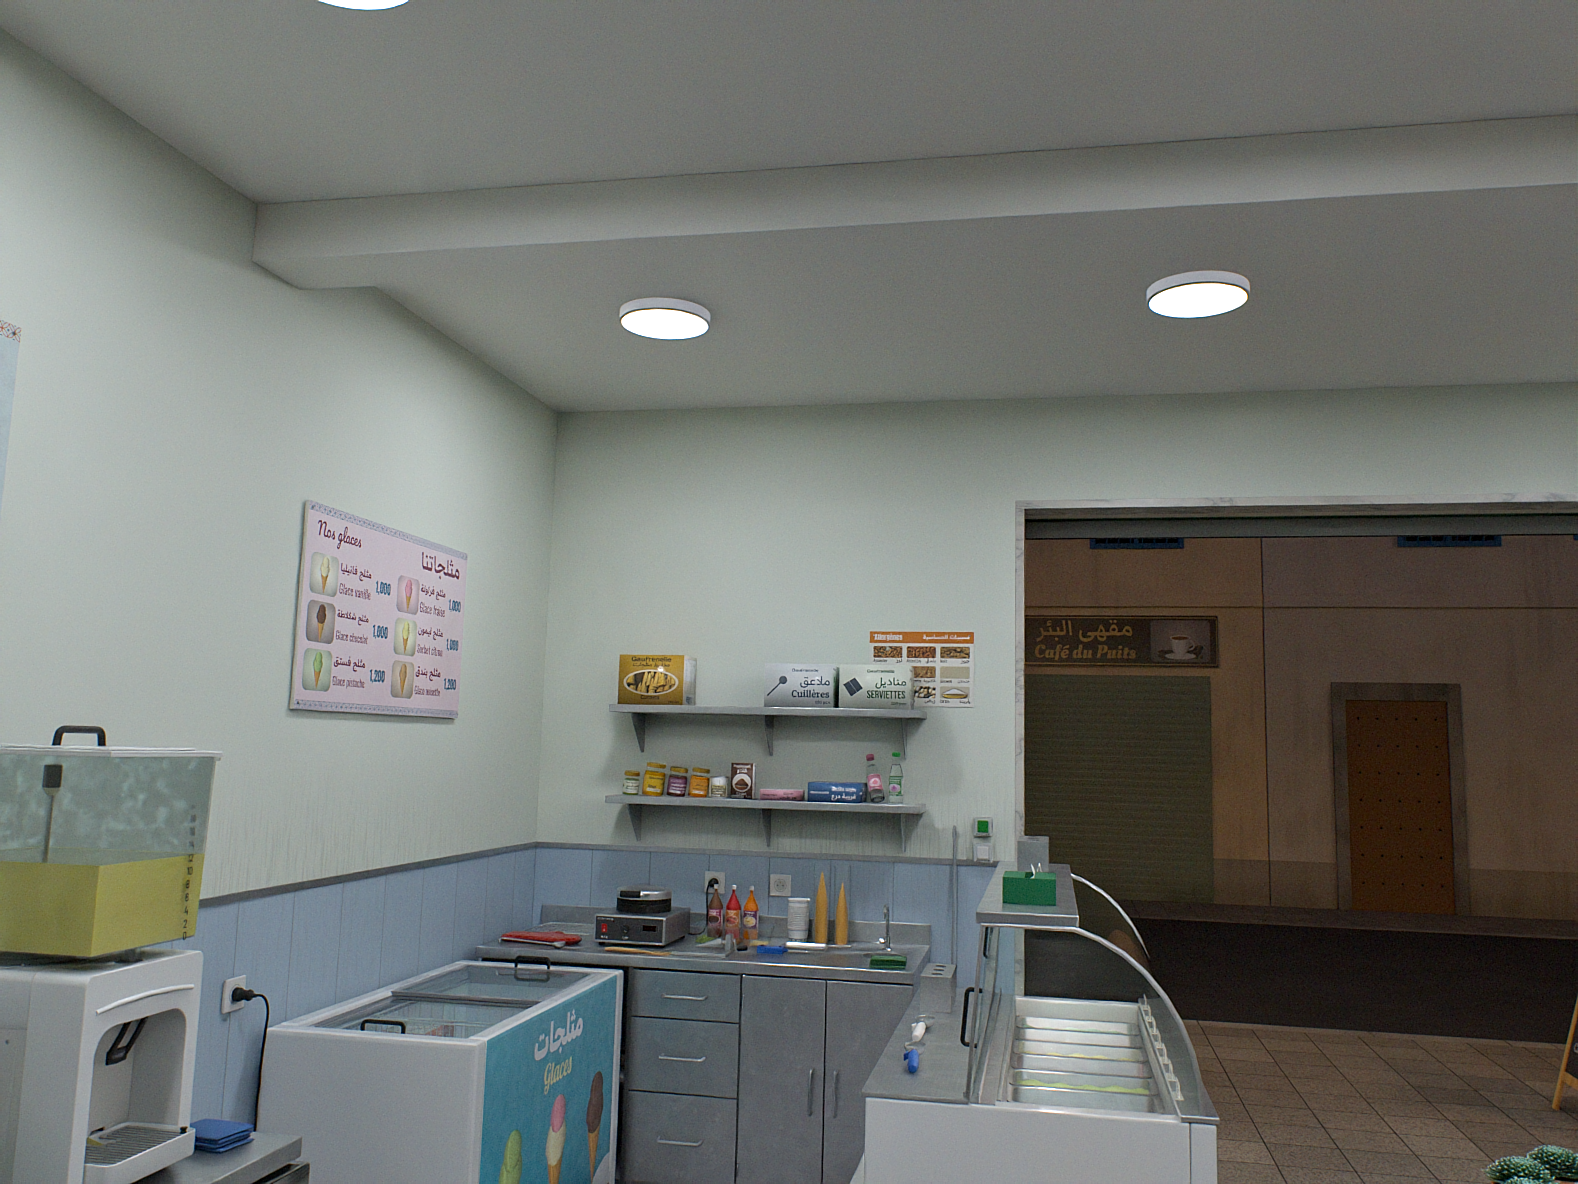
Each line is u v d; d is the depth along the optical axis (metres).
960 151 2.974
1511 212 2.866
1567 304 3.864
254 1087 3.353
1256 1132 5.458
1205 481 4.851
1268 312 3.997
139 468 2.933
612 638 5.242
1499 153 2.752
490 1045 3.295
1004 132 2.878
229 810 3.253
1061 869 3.811
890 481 5.097
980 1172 2.701
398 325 4.101
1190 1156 2.630
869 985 4.243
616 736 5.182
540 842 5.180
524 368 4.797
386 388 4.026
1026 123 2.834
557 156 3.050
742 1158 4.249
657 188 3.141
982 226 3.014
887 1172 2.738
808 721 5.032
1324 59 2.545
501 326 4.316
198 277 3.138
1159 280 3.745
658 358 4.631
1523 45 2.478
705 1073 4.311
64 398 2.711
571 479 5.374
